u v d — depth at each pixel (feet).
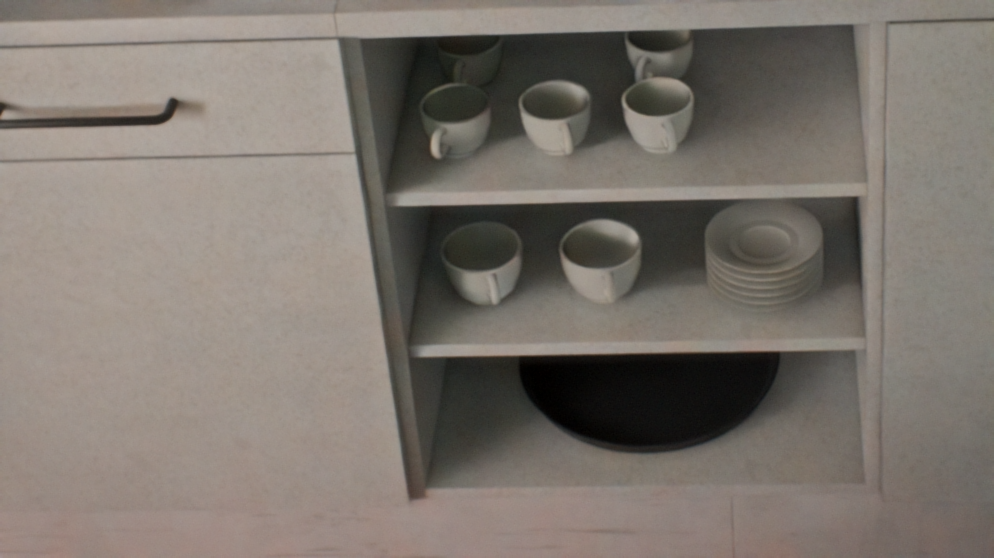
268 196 8.155
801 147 8.327
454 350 8.678
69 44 7.831
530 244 9.170
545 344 8.637
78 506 9.132
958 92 7.737
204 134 8.008
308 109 7.921
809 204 9.274
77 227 8.285
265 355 8.604
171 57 7.822
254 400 8.742
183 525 9.304
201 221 8.239
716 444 9.169
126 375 8.701
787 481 8.960
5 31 7.770
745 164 8.259
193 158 8.074
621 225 8.874
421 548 9.310
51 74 7.890
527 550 9.285
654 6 7.575
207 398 8.749
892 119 7.817
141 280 8.418
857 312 8.667
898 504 9.024
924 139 7.859
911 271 8.204
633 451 9.126
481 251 8.986
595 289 8.696
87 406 8.807
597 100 8.682
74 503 9.123
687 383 9.473
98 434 8.891
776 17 7.575
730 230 8.780
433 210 9.413
